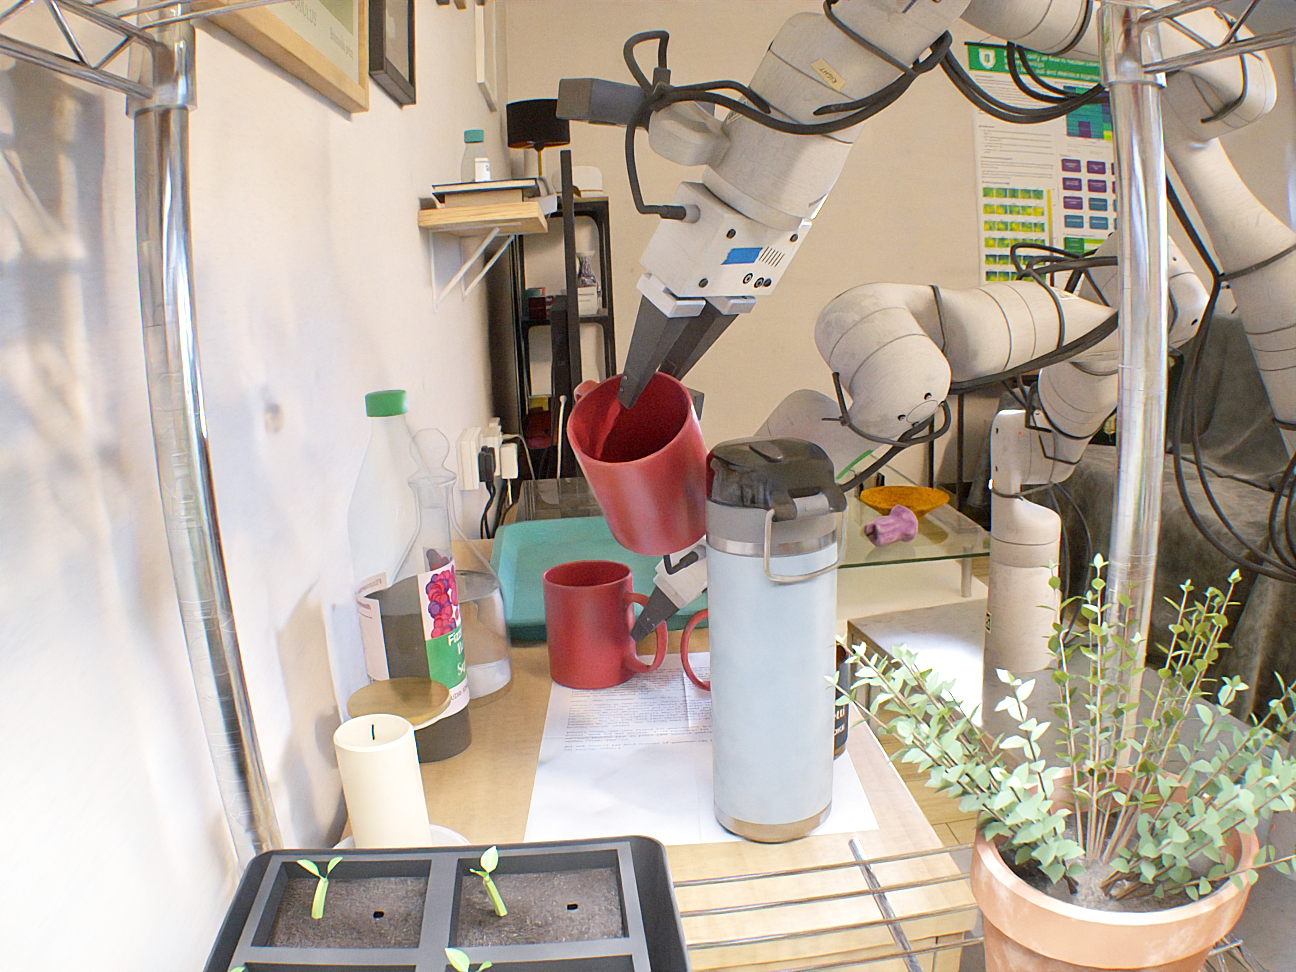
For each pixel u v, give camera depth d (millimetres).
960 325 688
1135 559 435
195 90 361
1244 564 683
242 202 578
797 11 3832
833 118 520
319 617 736
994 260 4148
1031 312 697
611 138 3904
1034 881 294
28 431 315
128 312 409
